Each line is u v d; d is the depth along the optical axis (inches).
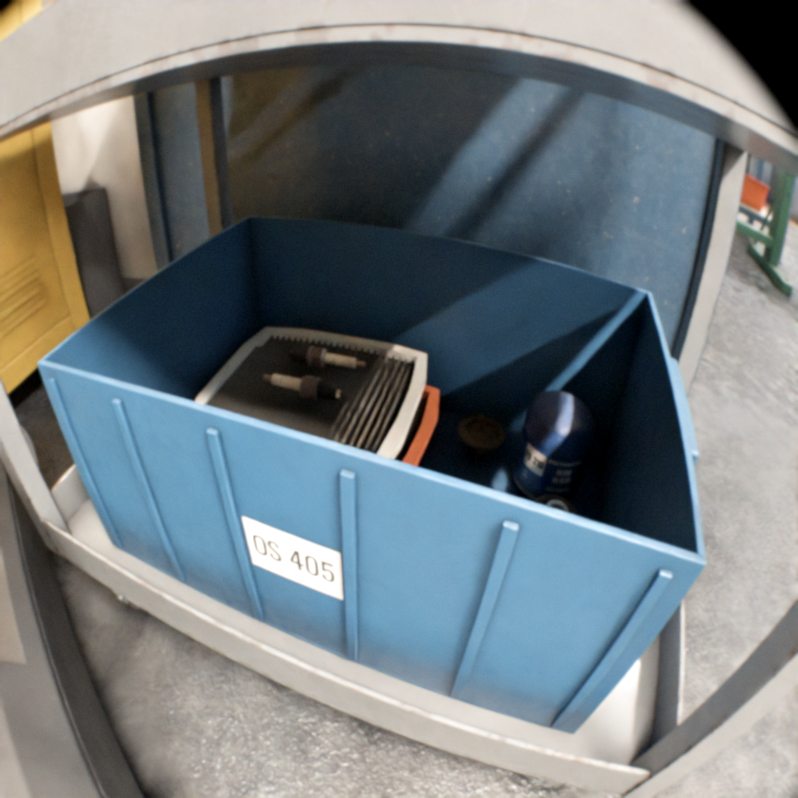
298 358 20.33
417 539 10.21
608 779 10.66
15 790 7.62
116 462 13.91
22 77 5.14
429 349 21.66
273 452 10.48
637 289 15.78
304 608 14.03
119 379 16.44
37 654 11.40
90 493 16.26
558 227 21.96
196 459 11.88
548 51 3.16
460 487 8.90
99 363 15.29
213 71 8.78
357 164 24.37
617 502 15.52
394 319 21.49
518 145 20.23
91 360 14.89
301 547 12.13
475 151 21.39
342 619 13.50
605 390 18.92
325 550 11.78
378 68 20.32
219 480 11.69
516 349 19.80
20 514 16.74
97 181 34.91
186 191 29.49
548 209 21.63
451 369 21.79
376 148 23.37
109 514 16.49
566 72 4.98
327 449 9.74
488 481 19.99
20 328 29.28
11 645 11.14
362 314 22.01
